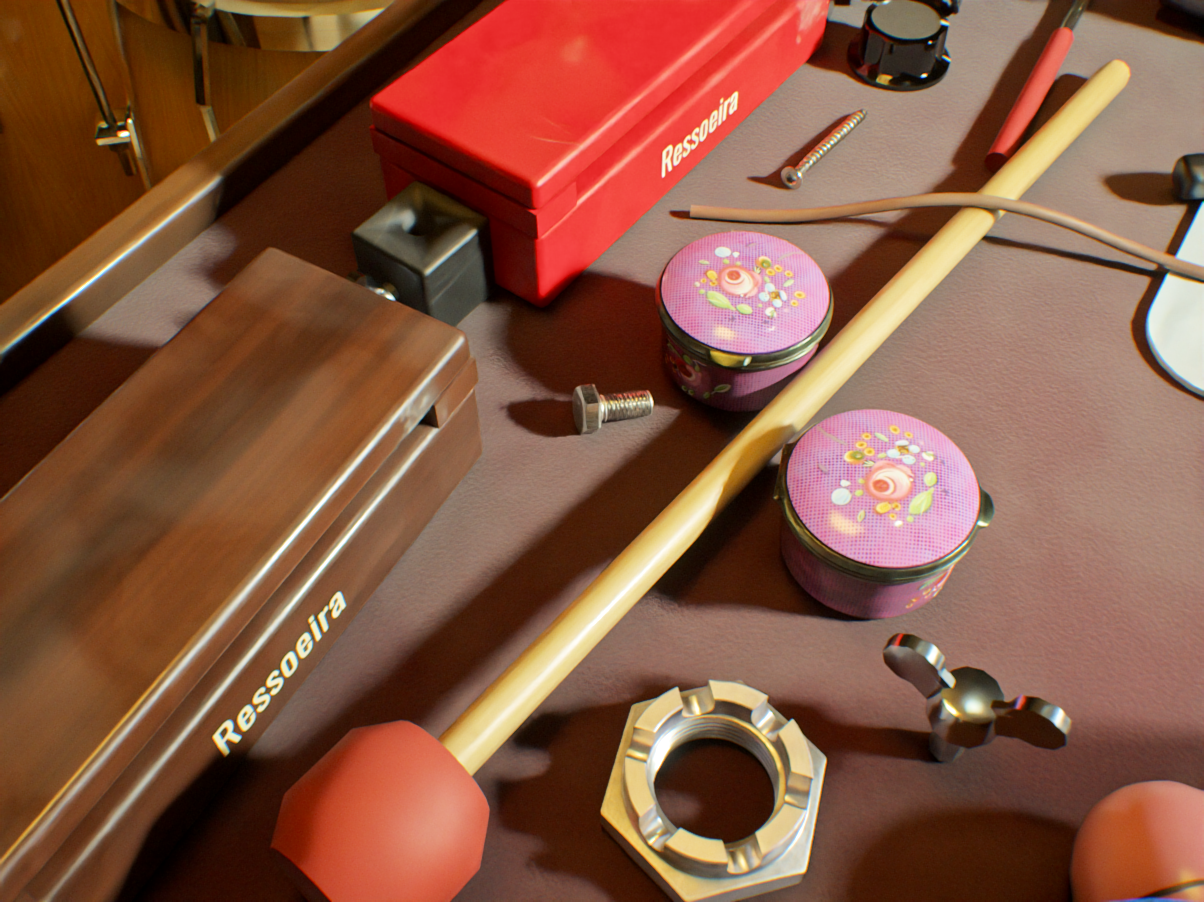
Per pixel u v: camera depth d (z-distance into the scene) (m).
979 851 0.267
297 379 0.287
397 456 0.297
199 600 0.250
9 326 0.348
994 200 0.370
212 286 0.377
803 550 0.293
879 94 0.433
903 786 0.276
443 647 0.299
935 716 0.261
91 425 0.279
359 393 0.284
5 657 0.243
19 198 0.959
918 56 0.426
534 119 0.346
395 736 0.247
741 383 0.330
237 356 0.292
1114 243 0.371
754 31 0.404
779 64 0.424
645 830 0.258
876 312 0.344
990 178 0.404
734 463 0.308
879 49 0.429
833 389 0.330
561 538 0.318
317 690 0.292
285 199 0.401
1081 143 0.415
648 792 0.257
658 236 0.389
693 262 0.337
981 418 0.342
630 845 0.261
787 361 0.323
